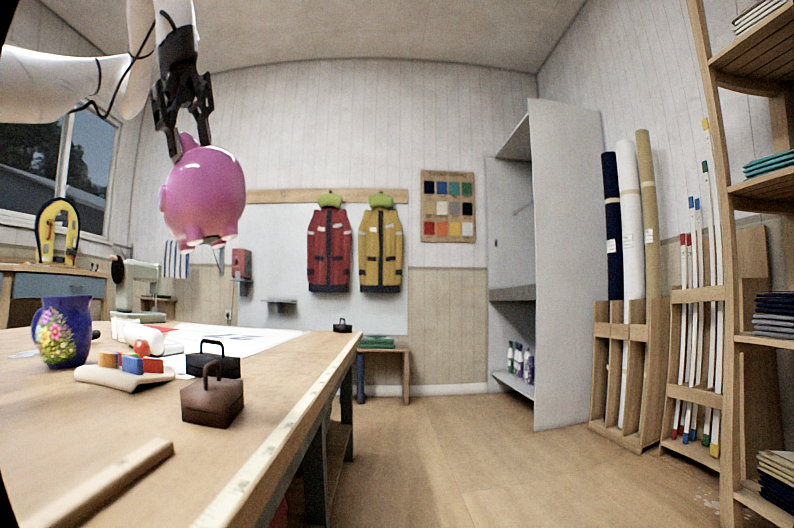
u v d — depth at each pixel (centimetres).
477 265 392.4
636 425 196.1
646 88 202.7
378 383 376.7
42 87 39.1
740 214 122.4
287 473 55.4
